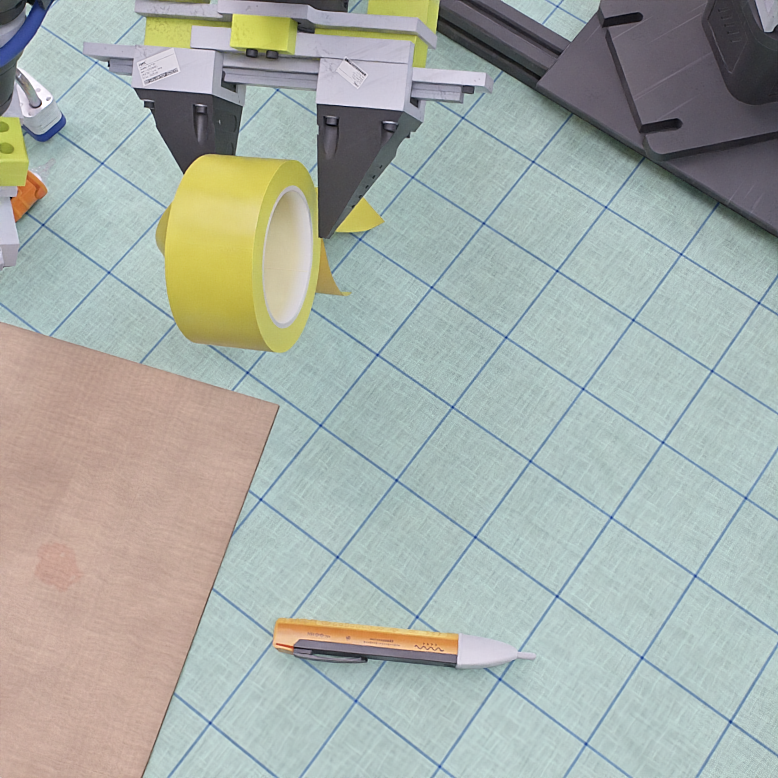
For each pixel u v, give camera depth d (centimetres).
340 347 69.8
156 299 71.0
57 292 71.2
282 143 75.1
